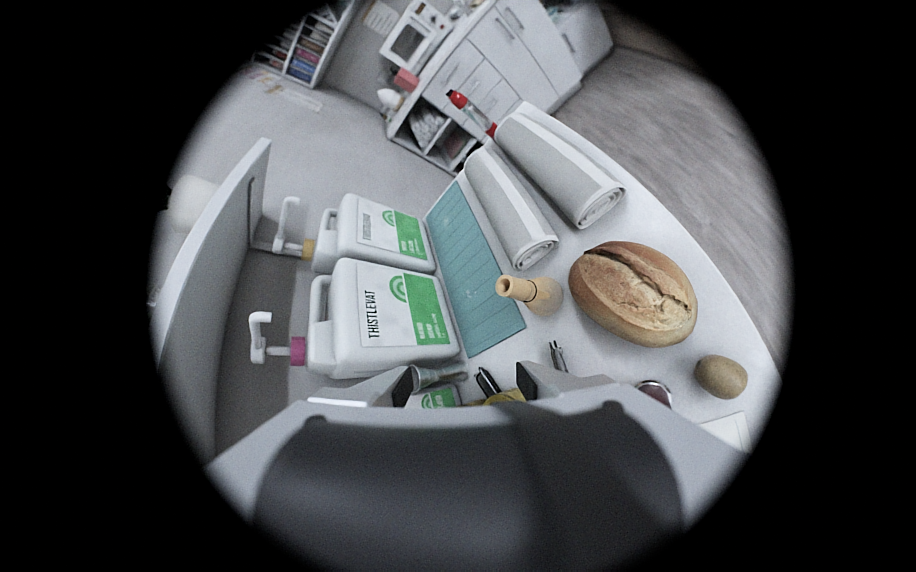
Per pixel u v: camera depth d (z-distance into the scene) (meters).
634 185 0.224
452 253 0.465
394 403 0.085
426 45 0.848
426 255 0.487
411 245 0.469
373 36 0.875
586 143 0.273
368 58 0.990
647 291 0.152
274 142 0.503
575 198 0.241
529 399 0.093
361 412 0.051
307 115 0.705
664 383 0.179
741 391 0.103
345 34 0.801
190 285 0.129
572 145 0.258
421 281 0.427
